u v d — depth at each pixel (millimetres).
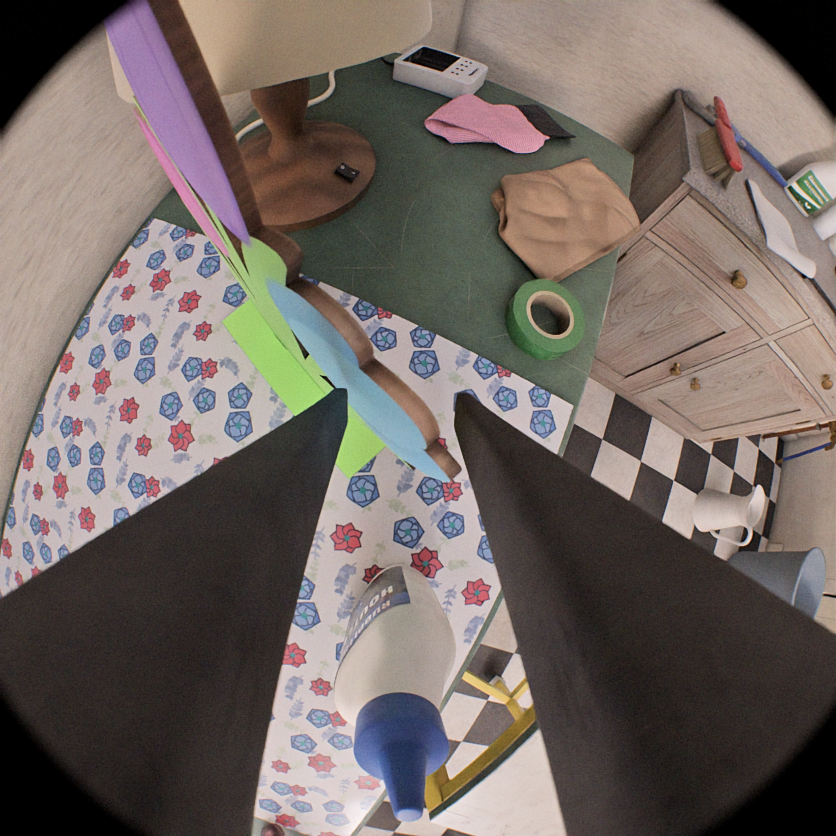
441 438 247
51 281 180
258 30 83
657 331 794
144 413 221
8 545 175
